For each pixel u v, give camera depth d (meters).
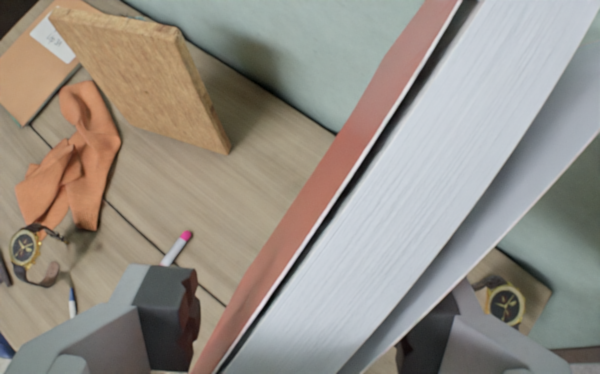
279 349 0.080
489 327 0.080
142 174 0.615
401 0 0.330
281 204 0.588
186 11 0.615
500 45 0.075
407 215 0.078
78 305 0.565
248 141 0.619
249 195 0.595
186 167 0.614
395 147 0.077
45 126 0.655
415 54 0.096
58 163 0.594
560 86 0.111
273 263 0.112
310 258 0.078
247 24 0.534
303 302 0.079
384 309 0.079
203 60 0.667
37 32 0.705
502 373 0.075
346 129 0.207
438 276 0.086
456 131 0.077
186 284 0.096
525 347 0.074
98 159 0.608
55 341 0.073
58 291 0.572
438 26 0.083
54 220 0.603
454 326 0.085
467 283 0.094
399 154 0.077
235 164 0.610
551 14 0.075
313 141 0.612
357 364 0.083
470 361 0.082
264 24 0.507
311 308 0.079
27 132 0.657
